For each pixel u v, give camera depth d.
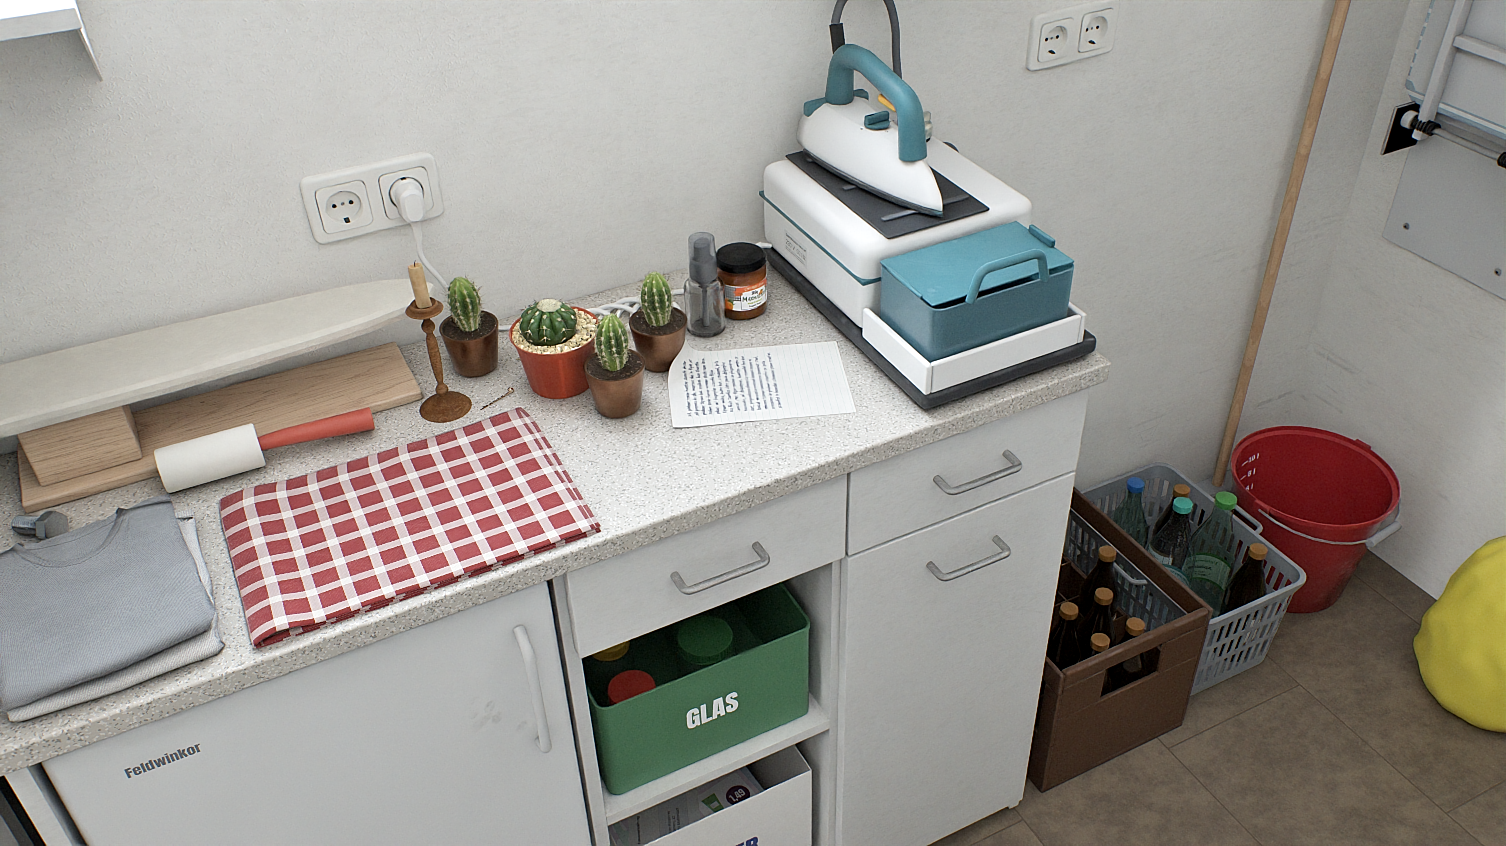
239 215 1.409
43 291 1.358
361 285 1.475
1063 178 1.965
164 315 1.430
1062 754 2.060
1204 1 1.903
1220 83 2.012
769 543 1.432
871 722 1.722
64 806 1.224
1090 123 1.929
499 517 1.310
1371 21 2.097
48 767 1.154
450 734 1.368
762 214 1.736
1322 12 2.033
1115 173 2.012
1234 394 2.446
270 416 1.446
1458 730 2.186
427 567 1.250
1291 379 2.563
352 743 1.309
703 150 1.638
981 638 1.736
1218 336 2.372
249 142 1.372
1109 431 2.375
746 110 1.636
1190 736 2.187
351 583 1.236
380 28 1.371
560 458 1.394
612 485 1.355
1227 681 2.281
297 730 1.265
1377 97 2.210
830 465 1.384
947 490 1.485
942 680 1.747
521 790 1.471
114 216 1.349
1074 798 2.092
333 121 1.401
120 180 1.333
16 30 1.035
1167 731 2.189
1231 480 2.587
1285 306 2.418
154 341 1.390
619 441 1.416
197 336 1.396
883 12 1.653
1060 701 1.965
